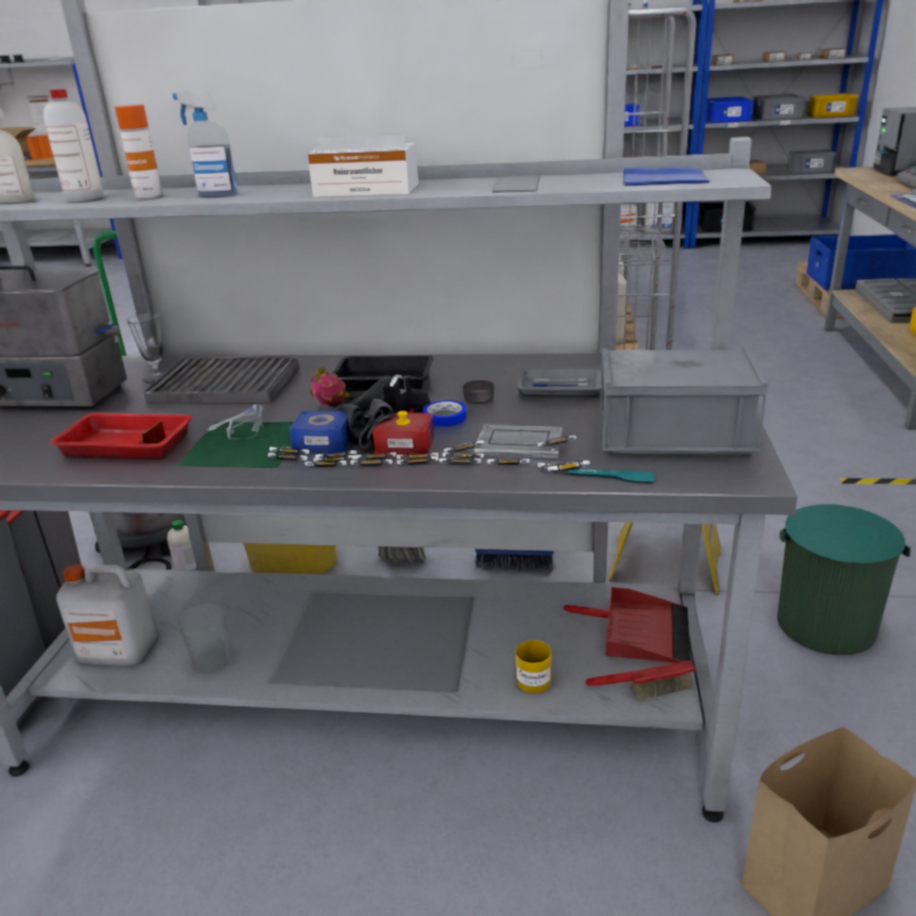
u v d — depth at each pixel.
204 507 1.705
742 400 1.578
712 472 1.574
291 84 2.000
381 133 2.027
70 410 2.015
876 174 4.310
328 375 1.887
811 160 6.446
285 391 2.054
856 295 4.649
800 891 1.632
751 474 1.559
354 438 1.791
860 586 2.291
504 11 1.873
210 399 2.002
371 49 1.943
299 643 2.287
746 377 1.587
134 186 1.908
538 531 2.501
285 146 2.069
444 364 2.165
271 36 1.957
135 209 1.848
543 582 2.486
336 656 2.231
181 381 2.074
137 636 2.232
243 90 2.020
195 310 2.304
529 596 2.428
